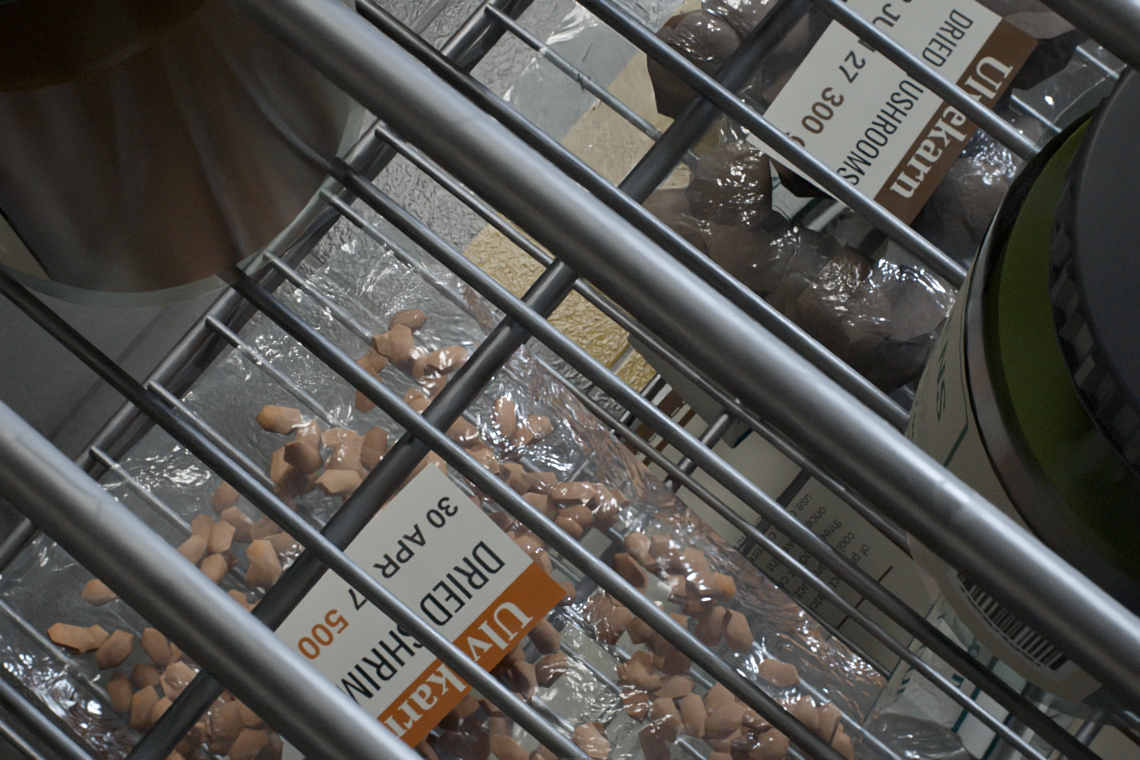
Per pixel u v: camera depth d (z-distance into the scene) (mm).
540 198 134
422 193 1874
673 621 451
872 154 778
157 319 1851
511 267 1856
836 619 1350
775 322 465
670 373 1185
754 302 466
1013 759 975
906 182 775
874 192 774
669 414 1473
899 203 773
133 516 130
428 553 743
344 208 834
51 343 1847
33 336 1849
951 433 378
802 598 1355
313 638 737
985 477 361
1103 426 322
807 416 130
